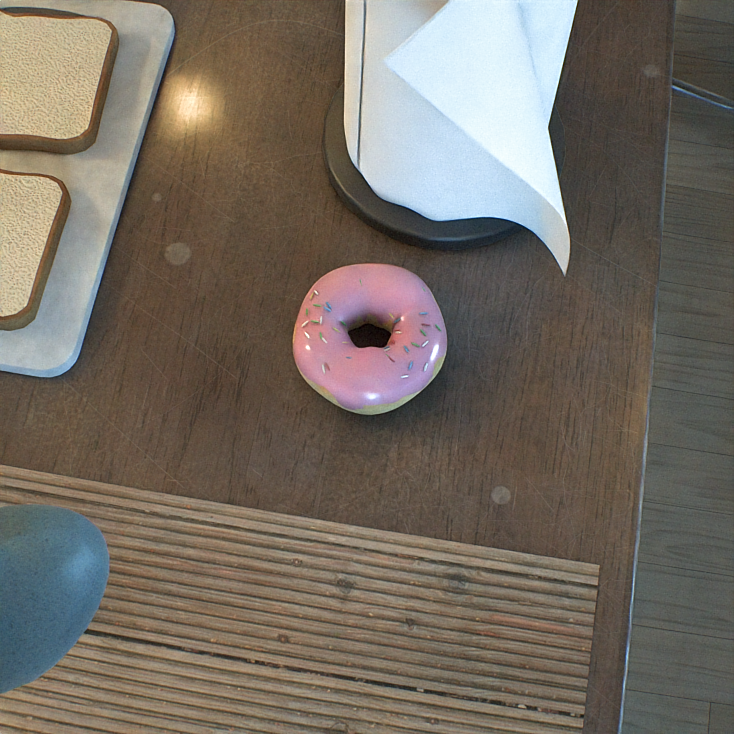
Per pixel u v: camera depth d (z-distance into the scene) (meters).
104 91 0.789
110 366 0.730
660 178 0.789
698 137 1.915
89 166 0.775
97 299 0.748
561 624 0.669
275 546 0.685
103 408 0.719
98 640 0.662
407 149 0.698
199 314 0.745
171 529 0.689
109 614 0.668
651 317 0.748
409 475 0.704
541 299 0.752
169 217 0.773
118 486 0.699
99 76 0.788
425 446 0.712
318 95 0.813
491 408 0.722
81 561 0.411
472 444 0.712
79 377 0.727
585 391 0.727
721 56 1.983
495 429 0.716
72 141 0.767
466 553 0.685
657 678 1.568
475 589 0.676
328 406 0.721
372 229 0.771
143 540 0.686
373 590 0.676
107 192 0.767
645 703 1.555
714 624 1.598
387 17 0.613
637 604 1.608
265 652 0.661
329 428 0.715
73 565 0.409
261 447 0.710
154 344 0.736
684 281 1.808
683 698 1.558
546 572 0.681
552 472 0.706
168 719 0.645
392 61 0.523
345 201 0.771
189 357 0.733
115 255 0.761
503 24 0.529
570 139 0.801
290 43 0.831
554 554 0.686
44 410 0.718
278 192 0.781
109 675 0.654
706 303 1.793
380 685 0.654
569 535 0.690
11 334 0.726
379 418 0.718
